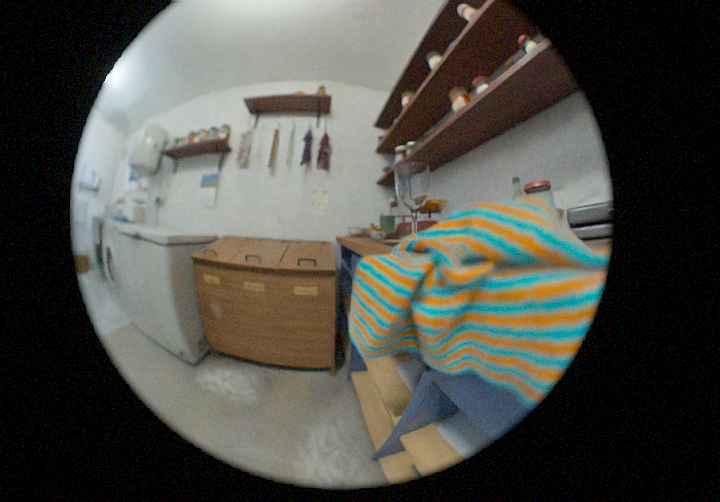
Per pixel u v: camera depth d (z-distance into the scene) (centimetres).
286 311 68.5
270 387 49.7
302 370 69.7
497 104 26.1
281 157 119.6
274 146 111.9
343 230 121.3
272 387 50.2
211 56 66.2
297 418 32.0
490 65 26.9
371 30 69.7
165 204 98.2
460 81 43.7
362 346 13.3
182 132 105.8
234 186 112.1
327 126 120.3
